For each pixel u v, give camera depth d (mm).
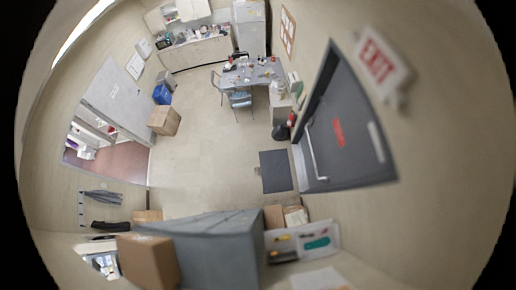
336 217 1094
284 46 2094
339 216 1040
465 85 114
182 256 616
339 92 1074
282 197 2427
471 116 114
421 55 251
